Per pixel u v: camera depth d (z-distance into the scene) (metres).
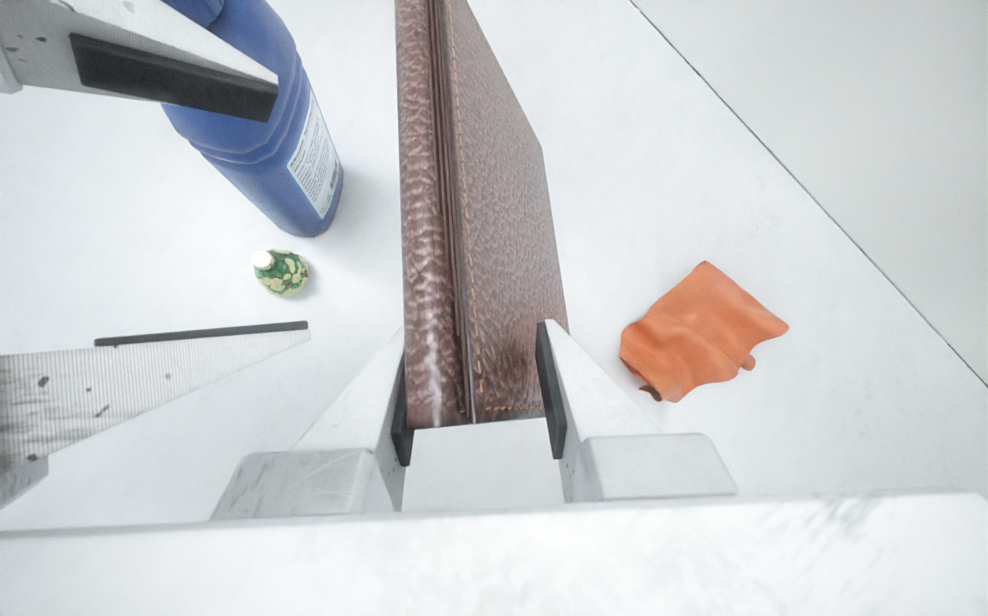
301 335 0.079
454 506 0.329
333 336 0.327
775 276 0.418
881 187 0.386
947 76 0.301
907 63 0.311
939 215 0.369
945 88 0.307
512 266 0.107
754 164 0.430
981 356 0.437
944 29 0.286
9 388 0.050
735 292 0.368
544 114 0.389
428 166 0.090
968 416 0.446
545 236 0.152
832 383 0.416
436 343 0.078
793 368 0.409
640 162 0.403
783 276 0.420
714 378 0.364
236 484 0.057
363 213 0.343
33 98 0.305
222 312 0.313
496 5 0.393
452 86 0.092
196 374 0.065
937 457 0.431
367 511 0.057
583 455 0.060
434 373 0.077
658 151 0.409
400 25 0.103
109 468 0.287
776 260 0.421
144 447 0.292
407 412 0.078
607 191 0.392
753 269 0.414
